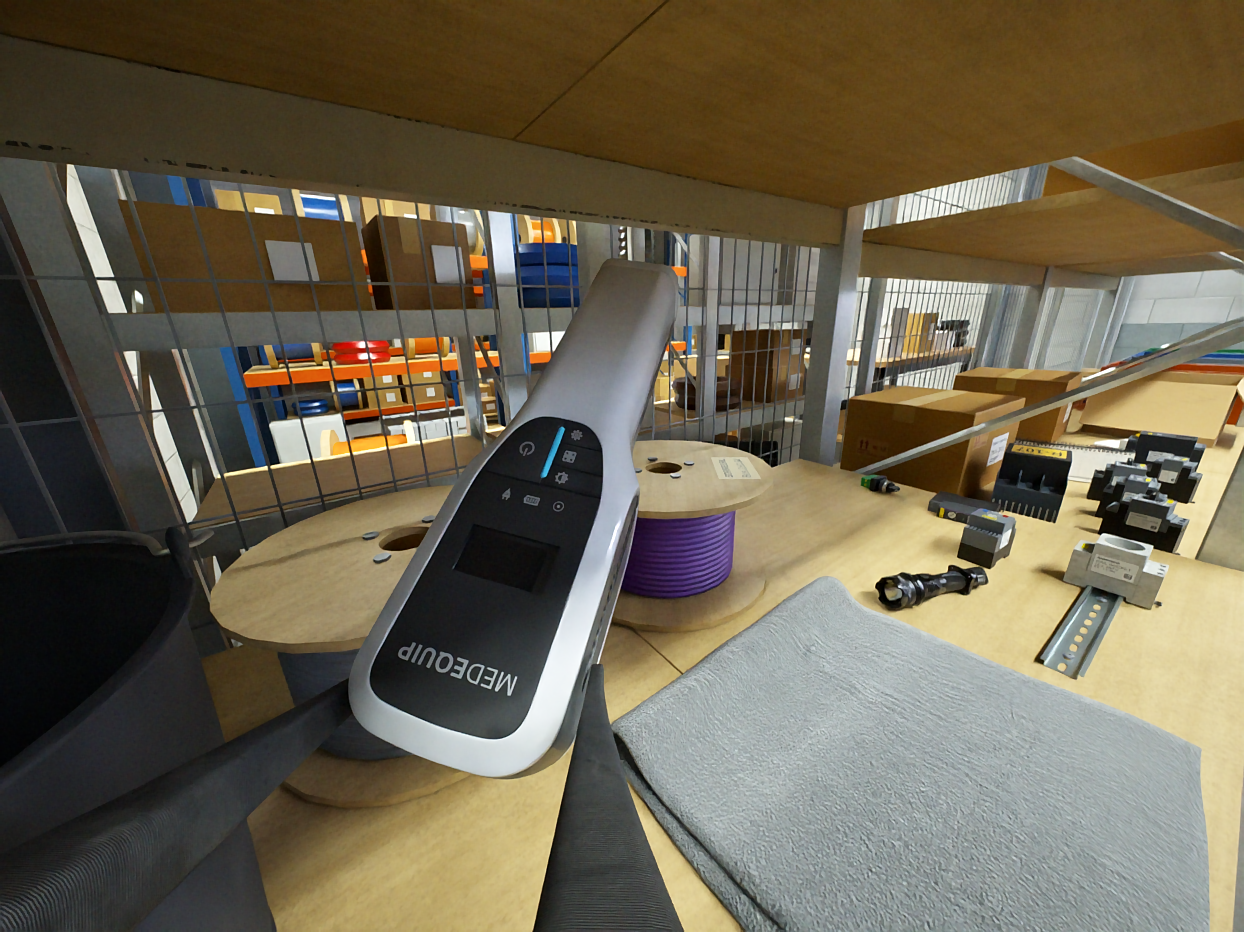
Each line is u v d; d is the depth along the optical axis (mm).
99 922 66
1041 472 939
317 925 297
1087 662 485
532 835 345
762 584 638
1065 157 706
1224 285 3376
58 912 62
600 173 648
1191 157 686
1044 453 955
